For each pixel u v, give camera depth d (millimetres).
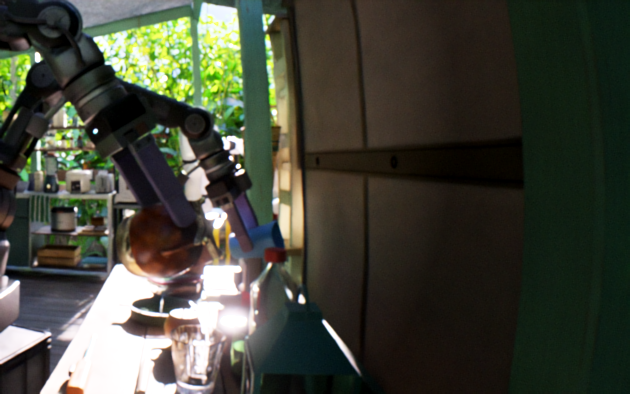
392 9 797
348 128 1091
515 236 439
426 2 661
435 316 628
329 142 1270
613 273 175
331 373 377
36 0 547
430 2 649
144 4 4631
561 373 196
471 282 537
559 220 221
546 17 230
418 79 718
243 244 833
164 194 471
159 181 473
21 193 4738
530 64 253
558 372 199
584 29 195
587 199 195
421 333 666
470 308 530
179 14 4906
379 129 899
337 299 1128
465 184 574
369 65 944
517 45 267
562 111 220
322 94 1320
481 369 474
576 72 205
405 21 749
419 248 707
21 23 542
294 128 1601
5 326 888
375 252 910
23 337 2034
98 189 4556
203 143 872
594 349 175
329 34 1213
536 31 243
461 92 583
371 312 907
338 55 1144
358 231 1019
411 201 750
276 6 4225
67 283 4491
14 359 1847
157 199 567
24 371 1908
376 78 908
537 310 233
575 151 208
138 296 1237
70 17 530
